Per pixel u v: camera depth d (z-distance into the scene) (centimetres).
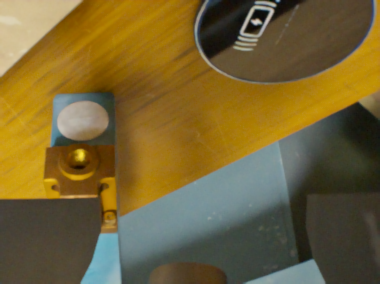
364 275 11.4
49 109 36.5
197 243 84.1
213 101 36.7
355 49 31.7
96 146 30.7
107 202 31.2
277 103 37.2
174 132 39.6
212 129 39.5
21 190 45.6
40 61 32.4
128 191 46.7
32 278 12.0
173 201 90.7
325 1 28.3
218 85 35.3
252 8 28.6
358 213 11.6
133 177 44.7
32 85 34.2
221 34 30.2
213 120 38.6
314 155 87.6
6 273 10.8
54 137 33.0
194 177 45.3
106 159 30.1
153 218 92.6
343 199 12.5
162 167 43.6
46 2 14.0
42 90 34.7
